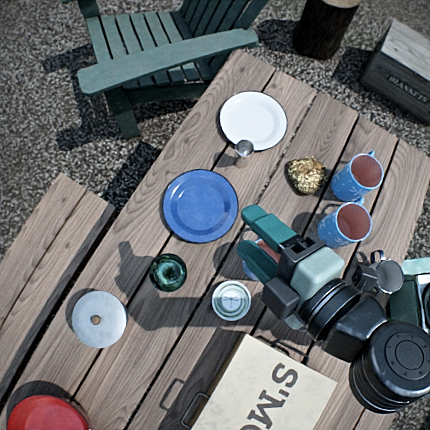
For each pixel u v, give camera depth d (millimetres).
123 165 1628
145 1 1952
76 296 737
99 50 1339
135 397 685
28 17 1885
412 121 1823
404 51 1578
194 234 782
